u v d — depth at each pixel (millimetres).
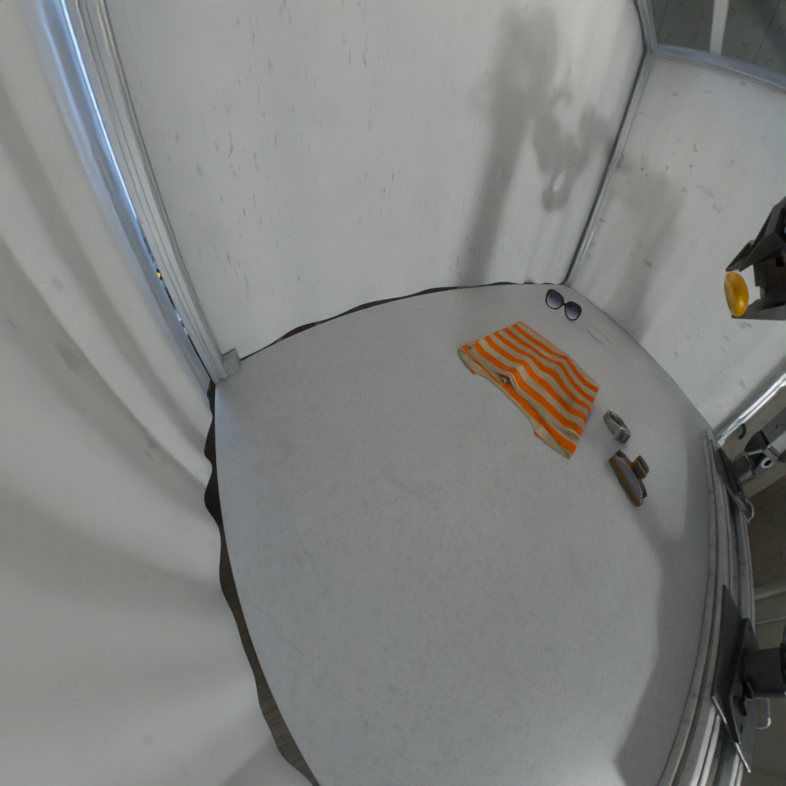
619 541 232
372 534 223
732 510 254
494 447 292
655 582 198
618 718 117
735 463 258
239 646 142
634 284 610
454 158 303
